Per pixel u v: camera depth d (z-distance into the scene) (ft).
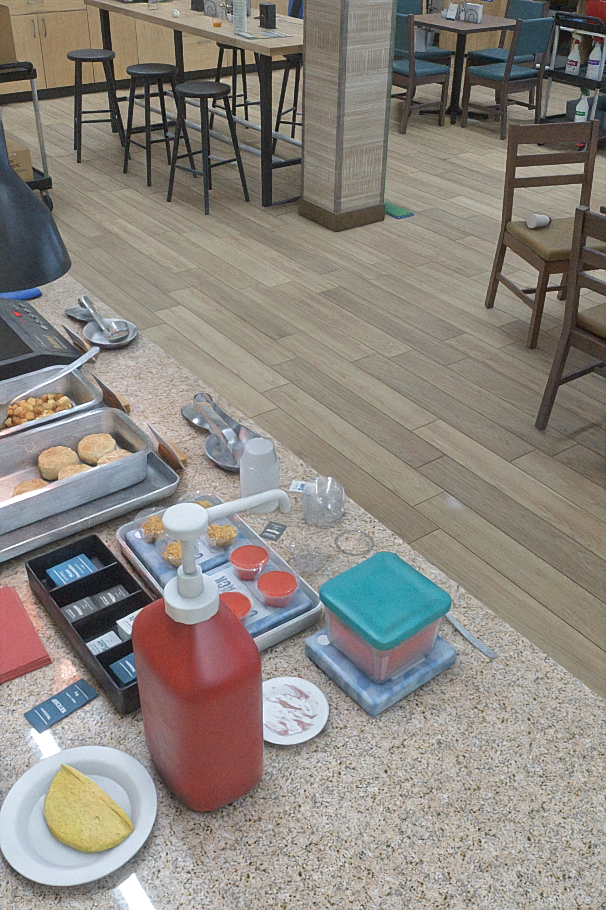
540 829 3.157
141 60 26.165
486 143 22.067
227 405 5.561
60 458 4.742
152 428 4.951
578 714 3.589
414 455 10.434
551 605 8.367
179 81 22.354
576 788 3.300
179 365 5.985
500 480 10.044
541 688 3.700
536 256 12.216
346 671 3.638
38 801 3.208
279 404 11.352
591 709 3.611
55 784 3.214
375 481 9.986
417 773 3.344
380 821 3.174
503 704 3.626
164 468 4.794
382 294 14.272
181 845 3.082
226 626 2.904
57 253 3.866
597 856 3.073
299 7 19.129
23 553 4.284
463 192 18.752
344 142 15.771
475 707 3.611
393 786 3.296
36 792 3.219
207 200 17.162
